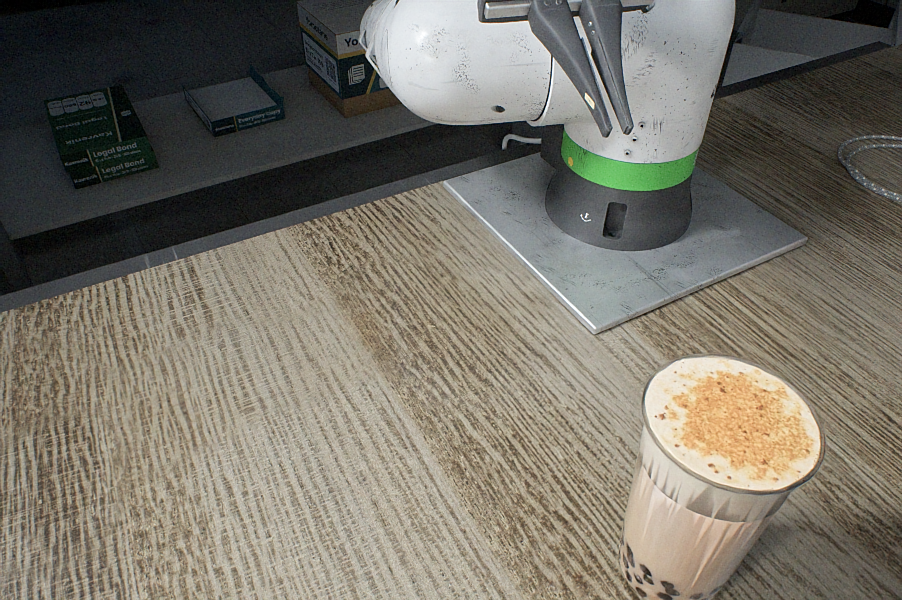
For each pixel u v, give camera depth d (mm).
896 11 2403
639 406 571
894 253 725
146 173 1925
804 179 831
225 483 515
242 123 2098
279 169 2360
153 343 623
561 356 613
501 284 685
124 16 3406
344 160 2406
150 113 2188
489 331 636
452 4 561
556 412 566
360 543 480
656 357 612
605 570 466
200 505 502
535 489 513
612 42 468
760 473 335
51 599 450
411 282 687
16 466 525
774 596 454
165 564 468
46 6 3504
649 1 501
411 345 622
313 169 2361
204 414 563
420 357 611
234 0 3580
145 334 631
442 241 737
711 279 679
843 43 2551
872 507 503
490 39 562
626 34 574
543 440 545
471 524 491
